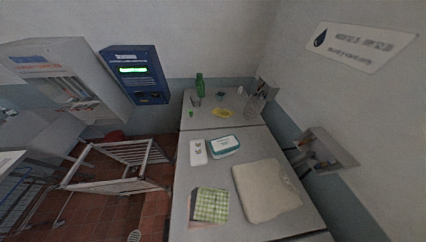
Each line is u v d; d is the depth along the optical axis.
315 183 0.674
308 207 0.548
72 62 0.762
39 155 1.108
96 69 0.951
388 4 0.348
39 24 0.750
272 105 1.043
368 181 0.441
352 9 0.442
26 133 1.214
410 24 0.313
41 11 0.702
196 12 0.821
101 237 1.105
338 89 0.525
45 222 1.079
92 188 0.905
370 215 0.437
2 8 0.657
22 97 1.164
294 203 0.536
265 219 0.488
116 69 0.893
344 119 0.511
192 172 0.650
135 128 1.853
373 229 0.428
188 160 0.700
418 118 0.319
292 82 0.794
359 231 0.472
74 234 1.106
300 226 0.496
